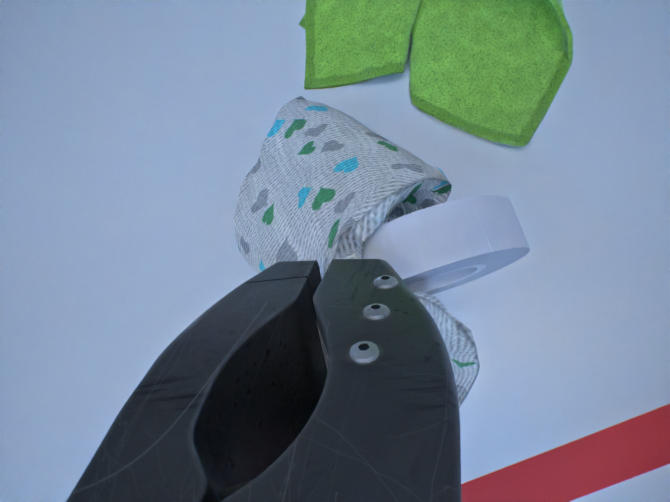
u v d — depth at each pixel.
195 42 0.270
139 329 0.244
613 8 0.230
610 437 0.197
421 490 0.073
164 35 0.275
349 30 0.243
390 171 0.171
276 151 0.214
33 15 0.297
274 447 0.127
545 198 0.219
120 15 0.284
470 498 0.202
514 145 0.218
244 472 0.111
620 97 0.221
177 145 0.260
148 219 0.255
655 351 0.200
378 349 0.099
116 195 0.261
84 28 0.287
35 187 0.272
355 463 0.079
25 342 0.255
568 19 0.233
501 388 0.208
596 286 0.209
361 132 0.202
